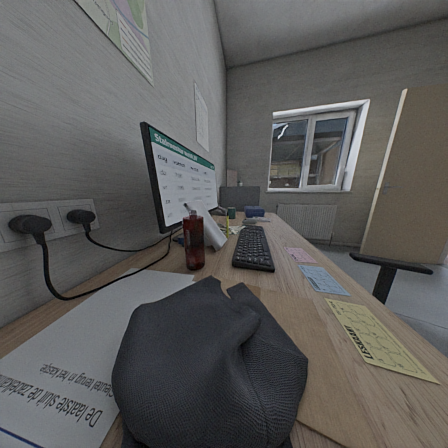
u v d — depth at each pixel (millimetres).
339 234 2064
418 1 1241
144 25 460
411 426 120
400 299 1056
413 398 136
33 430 118
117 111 383
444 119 1258
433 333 418
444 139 1290
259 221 931
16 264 224
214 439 101
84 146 310
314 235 2059
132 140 436
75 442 112
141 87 463
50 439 114
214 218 1042
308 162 2083
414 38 1441
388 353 173
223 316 216
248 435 104
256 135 2020
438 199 1404
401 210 1491
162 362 153
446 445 111
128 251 408
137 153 457
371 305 247
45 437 115
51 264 265
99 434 116
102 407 130
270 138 1985
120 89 389
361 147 1758
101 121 343
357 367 161
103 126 348
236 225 826
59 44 263
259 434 106
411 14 1333
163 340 181
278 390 133
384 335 195
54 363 164
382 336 194
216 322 205
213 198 778
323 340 187
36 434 116
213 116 1368
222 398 113
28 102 230
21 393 140
